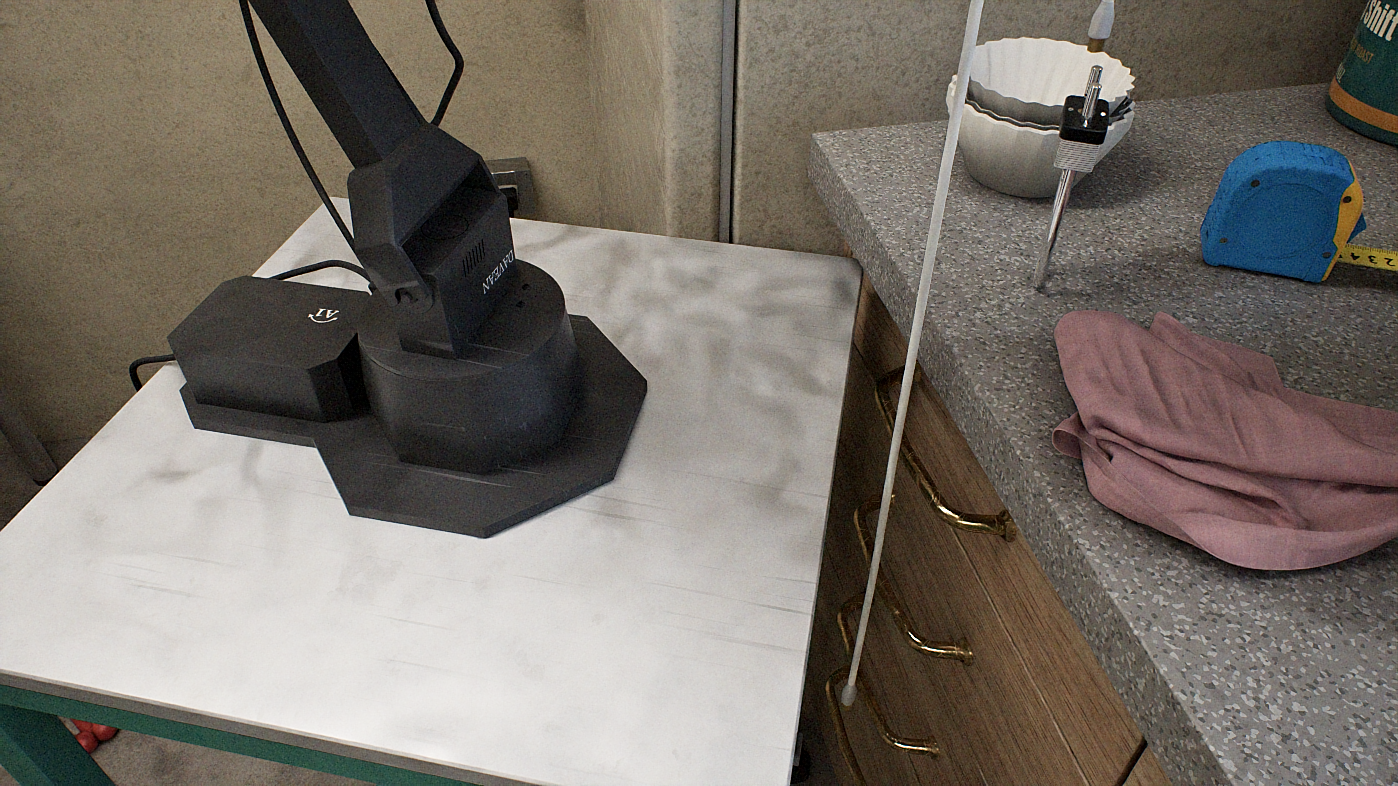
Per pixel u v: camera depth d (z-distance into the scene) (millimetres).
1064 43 723
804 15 788
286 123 579
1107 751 537
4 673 486
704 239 911
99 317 1653
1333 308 605
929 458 733
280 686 479
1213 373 509
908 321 632
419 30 1455
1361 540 442
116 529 555
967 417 563
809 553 544
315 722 465
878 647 924
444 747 455
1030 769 636
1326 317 598
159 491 577
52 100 1411
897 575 842
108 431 615
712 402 639
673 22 770
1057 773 599
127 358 1717
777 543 549
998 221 681
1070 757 580
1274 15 884
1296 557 444
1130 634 428
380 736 459
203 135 1489
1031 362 564
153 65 1408
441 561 538
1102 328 532
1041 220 682
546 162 1640
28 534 551
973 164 711
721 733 461
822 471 592
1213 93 926
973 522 614
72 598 518
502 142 1600
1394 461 472
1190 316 598
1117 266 639
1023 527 513
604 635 502
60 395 1737
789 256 771
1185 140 775
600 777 445
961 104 472
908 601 823
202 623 507
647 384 652
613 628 506
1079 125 533
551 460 585
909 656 840
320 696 475
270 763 1327
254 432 607
